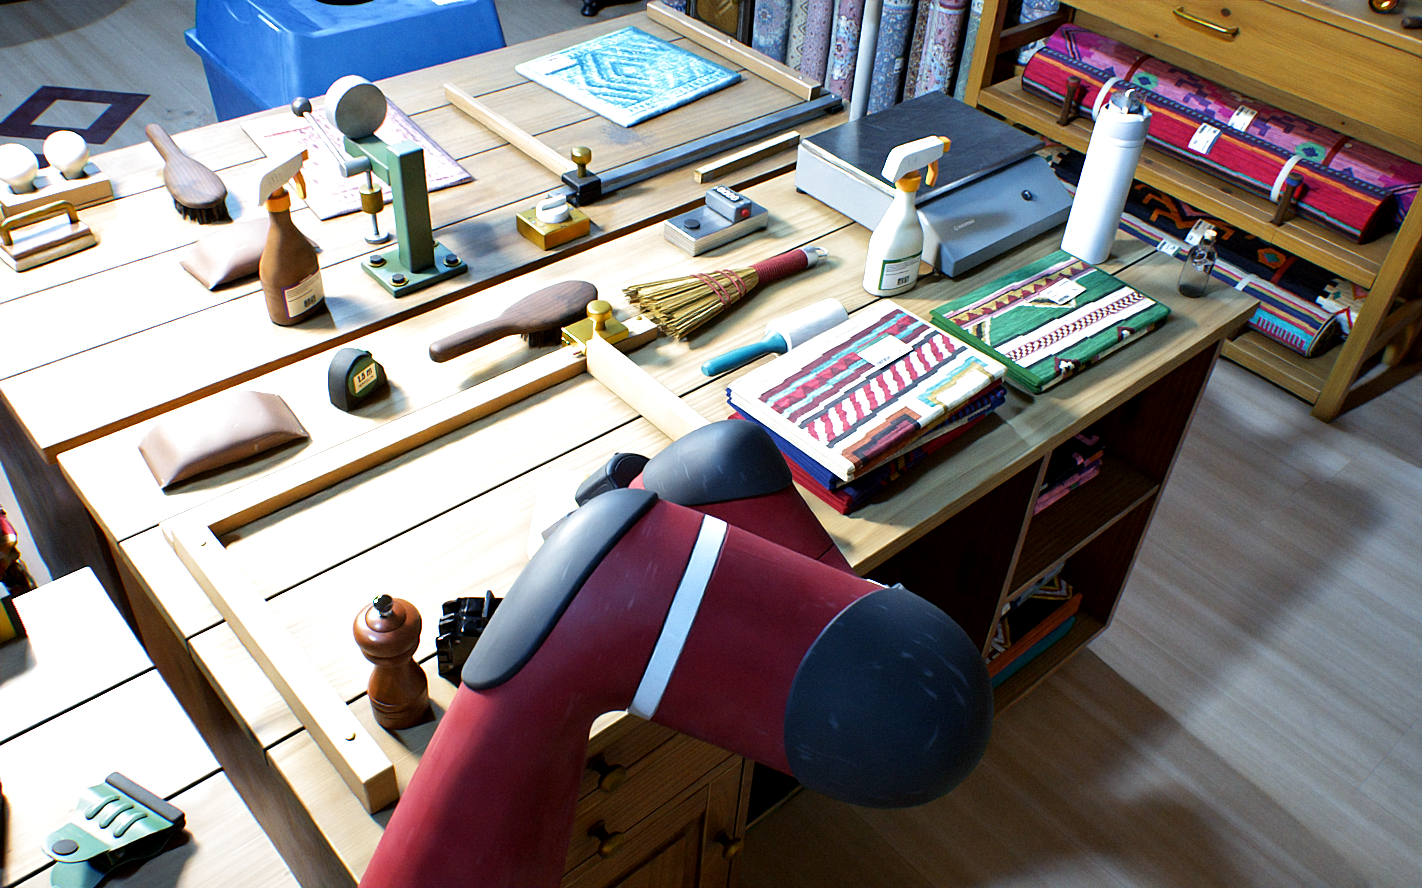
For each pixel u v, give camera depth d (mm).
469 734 572
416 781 597
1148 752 2177
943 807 2064
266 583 1269
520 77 2275
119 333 1607
